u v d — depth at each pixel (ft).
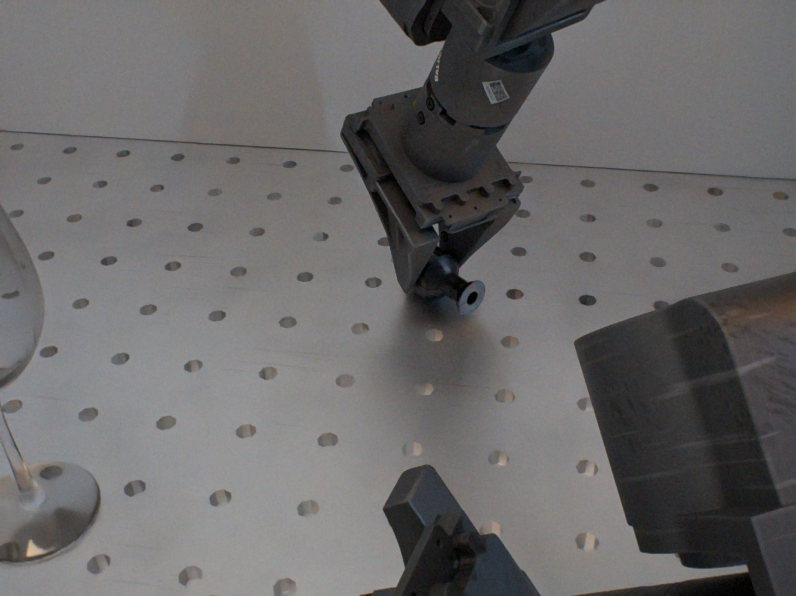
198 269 2.269
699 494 0.643
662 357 0.658
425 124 1.795
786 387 0.590
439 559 0.850
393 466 1.768
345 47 2.479
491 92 1.652
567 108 2.486
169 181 2.590
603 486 1.718
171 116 2.707
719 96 2.394
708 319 0.606
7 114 2.799
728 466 0.622
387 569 1.591
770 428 0.582
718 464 0.633
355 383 1.946
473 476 1.744
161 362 2.012
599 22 2.323
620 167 2.572
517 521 1.662
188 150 2.721
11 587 1.583
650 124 2.476
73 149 2.763
